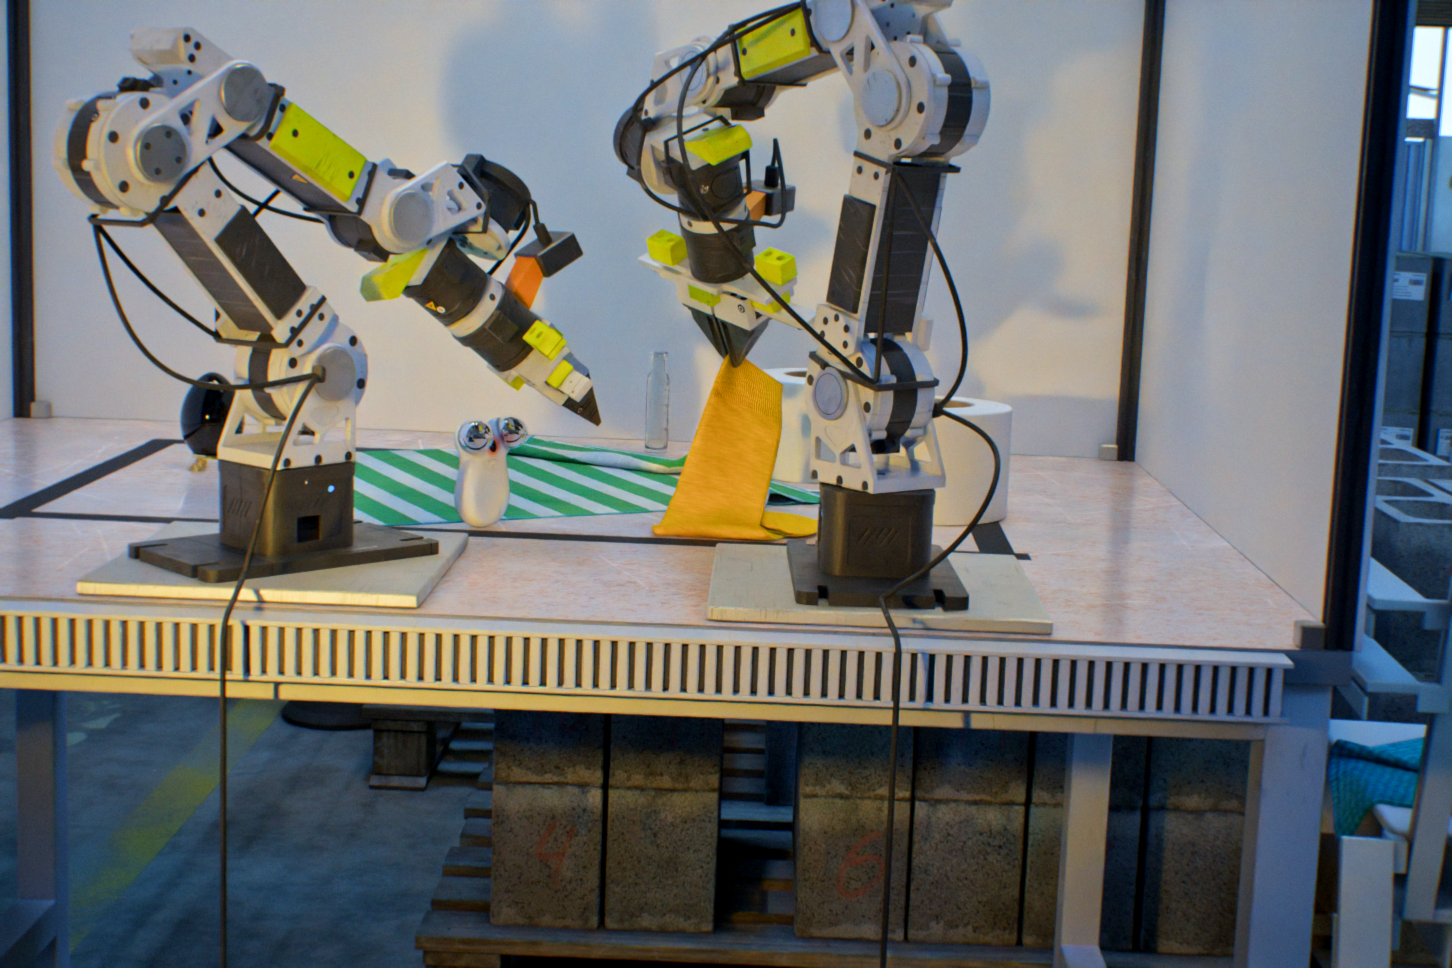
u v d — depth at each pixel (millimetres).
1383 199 1456
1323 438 1611
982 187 2407
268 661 1497
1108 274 2418
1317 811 1535
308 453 1611
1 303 2405
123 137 1458
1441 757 1981
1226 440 1950
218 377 2126
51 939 2498
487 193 1717
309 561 1596
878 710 1532
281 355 1597
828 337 1611
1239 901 1588
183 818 3516
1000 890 2677
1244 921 1570
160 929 3026
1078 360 2434
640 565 1722
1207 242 2072
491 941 2650
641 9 2386
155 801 3602
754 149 2407
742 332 1842
